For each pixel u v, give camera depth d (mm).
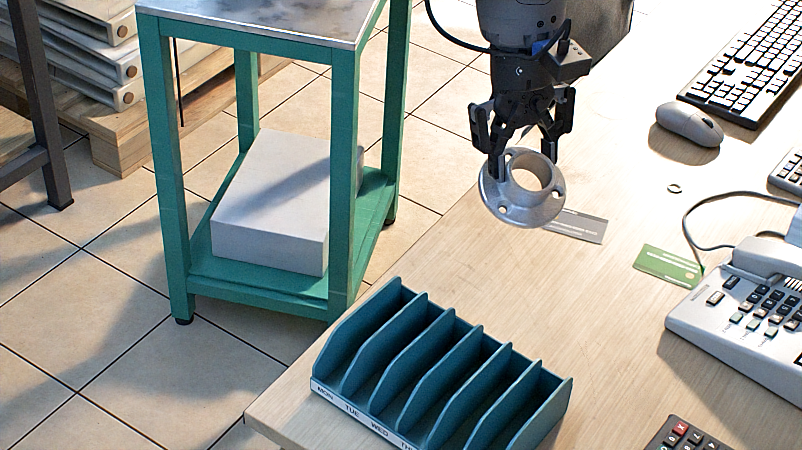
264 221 2219
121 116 2630
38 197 2612
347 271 2114
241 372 2244
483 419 1147
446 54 3187
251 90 2441
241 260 2269
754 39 1857
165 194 2090
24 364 2227
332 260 2103
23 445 2080
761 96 1730
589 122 1685
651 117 1704
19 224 2537
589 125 1679
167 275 2237
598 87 1758
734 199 1564
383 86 3045
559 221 1503
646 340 1347
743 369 1303
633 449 1222
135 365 2242
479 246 1458
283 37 1798
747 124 1687
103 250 2489
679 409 1269
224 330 2329
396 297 1323
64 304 2357
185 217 2162
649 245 1478
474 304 1376
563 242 1474
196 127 2845
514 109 1298
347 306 2187
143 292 2397
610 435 1234
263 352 2289
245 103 2468
